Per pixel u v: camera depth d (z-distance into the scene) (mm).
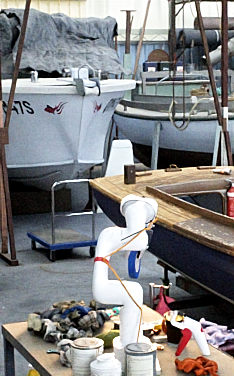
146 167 15322
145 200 3209
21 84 9031
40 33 10516
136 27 15808
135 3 15747
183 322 3050
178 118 10937
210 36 15360
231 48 15032
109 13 15562
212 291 4829
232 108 10494
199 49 16313
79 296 6712
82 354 2788
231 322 5963
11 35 10324
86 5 15365
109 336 3144
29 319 3279
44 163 9338
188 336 3048
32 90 8868
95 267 2957
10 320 6105
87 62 10368
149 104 11627
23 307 6432
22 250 8461
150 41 15745
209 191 6205
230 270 4255
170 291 6813
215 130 10657
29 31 10389
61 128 9057
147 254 8177
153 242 5351
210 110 10671
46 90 8808
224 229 4530
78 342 2835
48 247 7913
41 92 8834
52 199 7818
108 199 6169
